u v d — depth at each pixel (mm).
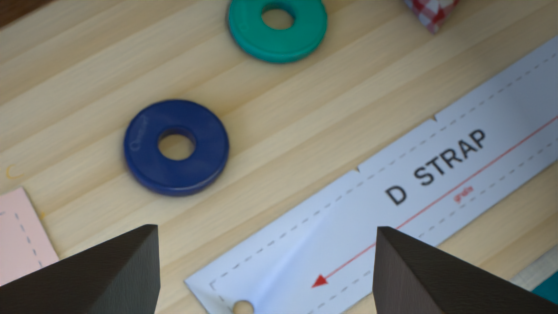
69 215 618
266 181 631
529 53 669
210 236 618
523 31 676
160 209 622
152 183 617
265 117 645
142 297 137
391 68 661
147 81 649
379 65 661
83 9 665
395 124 648
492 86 659
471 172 638
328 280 610
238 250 614
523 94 658
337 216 624
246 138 639
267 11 670
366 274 613
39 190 622
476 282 117
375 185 632
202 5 669
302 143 640
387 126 647
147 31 661
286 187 630
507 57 668
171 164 621
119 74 650
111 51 655
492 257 622
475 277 119
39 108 640
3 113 638
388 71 660
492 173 638
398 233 138
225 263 611
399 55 664
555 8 684
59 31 658
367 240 620
